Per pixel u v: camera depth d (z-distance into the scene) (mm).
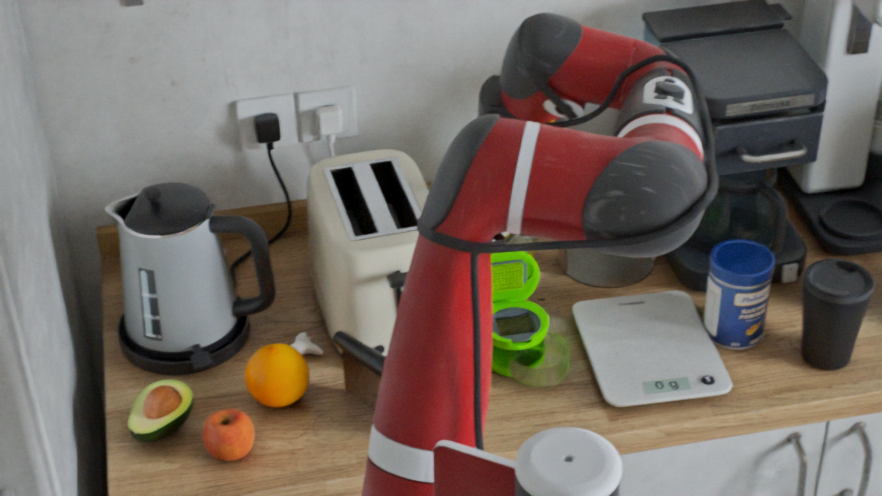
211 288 1925
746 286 1901
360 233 2007
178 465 1816
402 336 1332
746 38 2023
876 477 2053
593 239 1286
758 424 1882
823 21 2061
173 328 1926
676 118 1412
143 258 1878
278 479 1791
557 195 1271
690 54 1990
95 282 2230
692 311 2010
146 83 2052
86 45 2000
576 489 1092
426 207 1316
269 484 1785
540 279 2108
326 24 2055
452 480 1216
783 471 2006
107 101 2056
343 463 1811
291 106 2109
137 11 1986
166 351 1946
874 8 1911
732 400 1886
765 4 2088
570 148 1280
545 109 1699
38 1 1949
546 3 2106
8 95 1686
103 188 2137
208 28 2022
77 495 1804
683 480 1976
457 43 2115
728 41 2017
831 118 2139
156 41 2017
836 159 2185
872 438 2003
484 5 2088
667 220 1263
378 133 2177
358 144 2181
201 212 1884
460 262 1297
